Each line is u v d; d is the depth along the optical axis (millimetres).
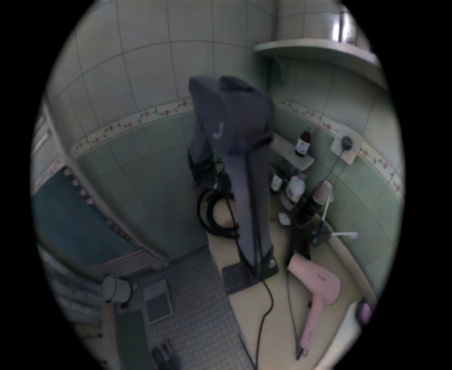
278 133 479
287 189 415
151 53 210
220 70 321
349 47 70
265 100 117
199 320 672
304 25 186
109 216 336
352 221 220
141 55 200
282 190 515
